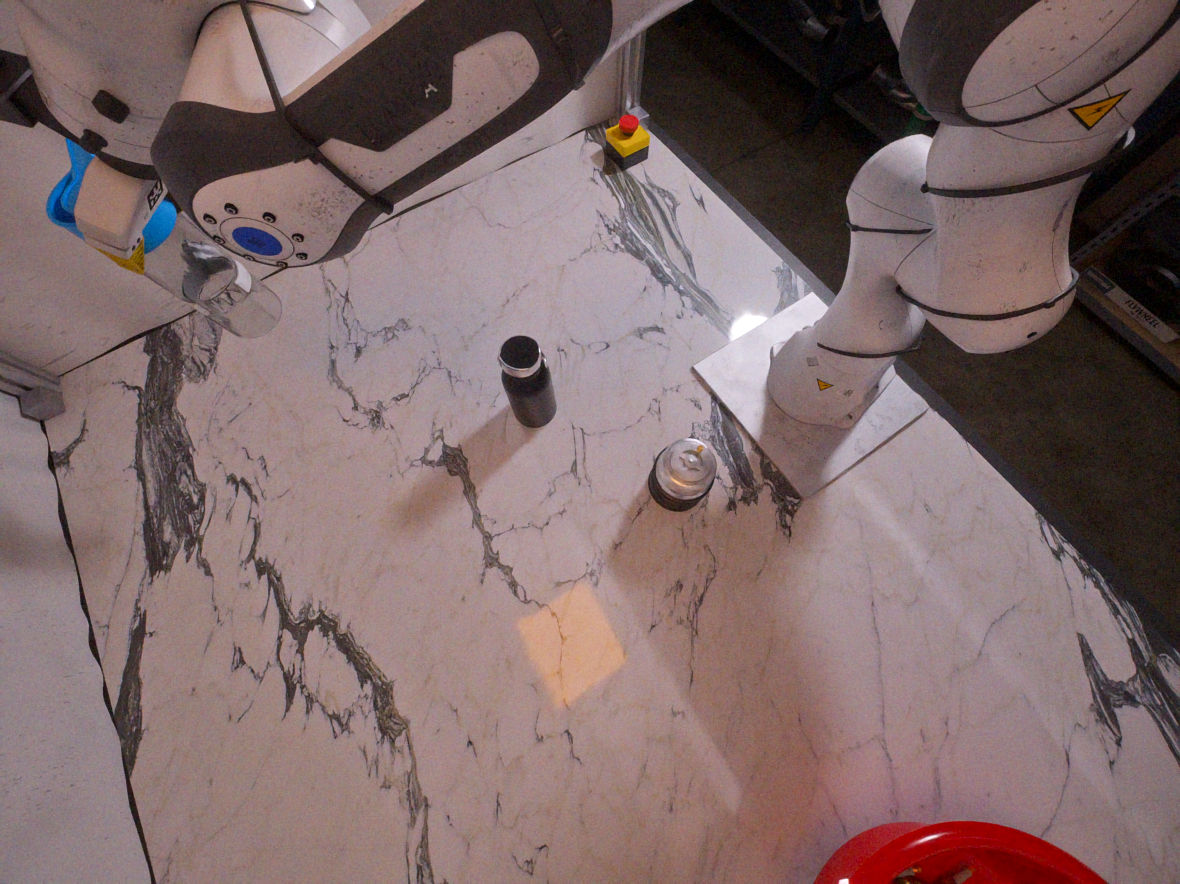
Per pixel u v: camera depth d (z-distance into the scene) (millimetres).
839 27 2146
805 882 556
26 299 705
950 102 214
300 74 244
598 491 735
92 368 823
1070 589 677
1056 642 651
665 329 845
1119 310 1785
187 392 804
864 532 709
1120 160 1893
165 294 815
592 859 566
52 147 594
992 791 588
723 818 580
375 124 214
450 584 685
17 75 301
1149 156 1817
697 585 683
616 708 625
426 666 645
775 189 2158
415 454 760
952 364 1814
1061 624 659
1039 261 387
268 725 619
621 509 725
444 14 182
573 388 802
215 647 655
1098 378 1788
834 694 630
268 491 738
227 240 256
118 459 759
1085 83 197
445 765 602
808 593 678
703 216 944
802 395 726
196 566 696
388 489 738
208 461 757
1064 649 647
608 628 662
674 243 918
